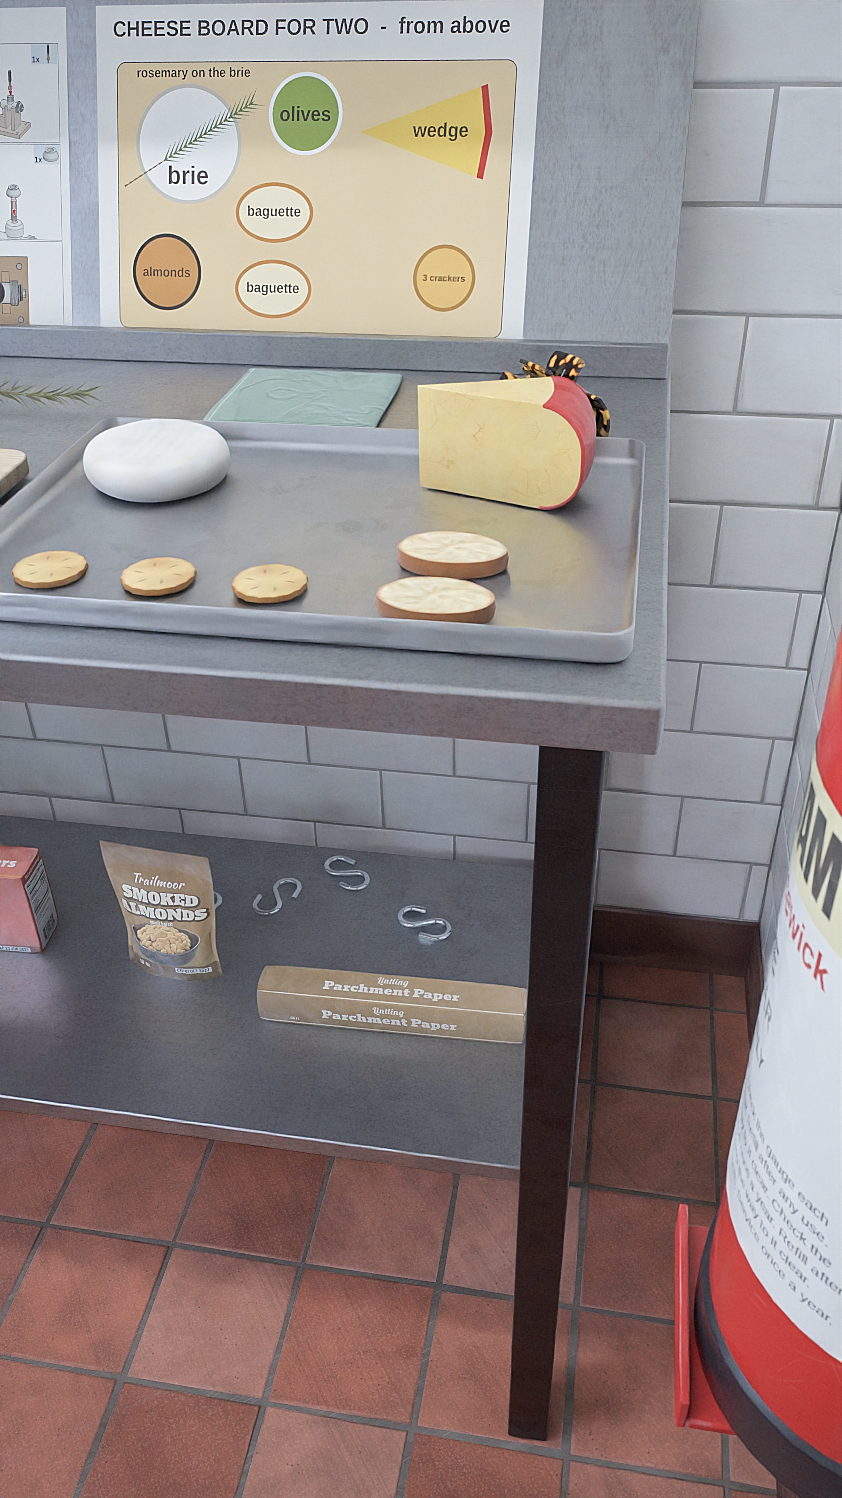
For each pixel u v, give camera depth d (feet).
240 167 3.668
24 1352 4.170
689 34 3.380
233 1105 4.221
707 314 3.948
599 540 2.642
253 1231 4.541
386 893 5.129
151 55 3.639
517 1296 3.424
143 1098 4.255
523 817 5.290
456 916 5.001
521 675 2.188
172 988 4.695
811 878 1.125
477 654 2.254
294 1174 4.745
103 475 2.824
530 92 3.481
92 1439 3.927
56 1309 4.298
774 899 5.037
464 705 2.169
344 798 5.410
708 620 4.579
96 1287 4.365
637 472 2.949
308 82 3.579
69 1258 4.463
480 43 3.475
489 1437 3.911
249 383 3.539
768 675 4.670
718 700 4.773
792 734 4.805
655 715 2.110
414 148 3.570
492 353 3.622
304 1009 4.470
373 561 2.579
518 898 5.086
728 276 3.863
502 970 4.738
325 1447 3.890
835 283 3.819
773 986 1.262
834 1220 1.217
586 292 3.579
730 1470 3.809
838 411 4.046
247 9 3.563
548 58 3.456
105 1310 4.291
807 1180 1.235
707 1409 1.562
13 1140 4.905
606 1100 5.010
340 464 3.048
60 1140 4.900
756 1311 1.417
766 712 4.766
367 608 2.401
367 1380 4.067
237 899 5.117
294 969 4.550
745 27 3.470
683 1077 5.101
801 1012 1.178
